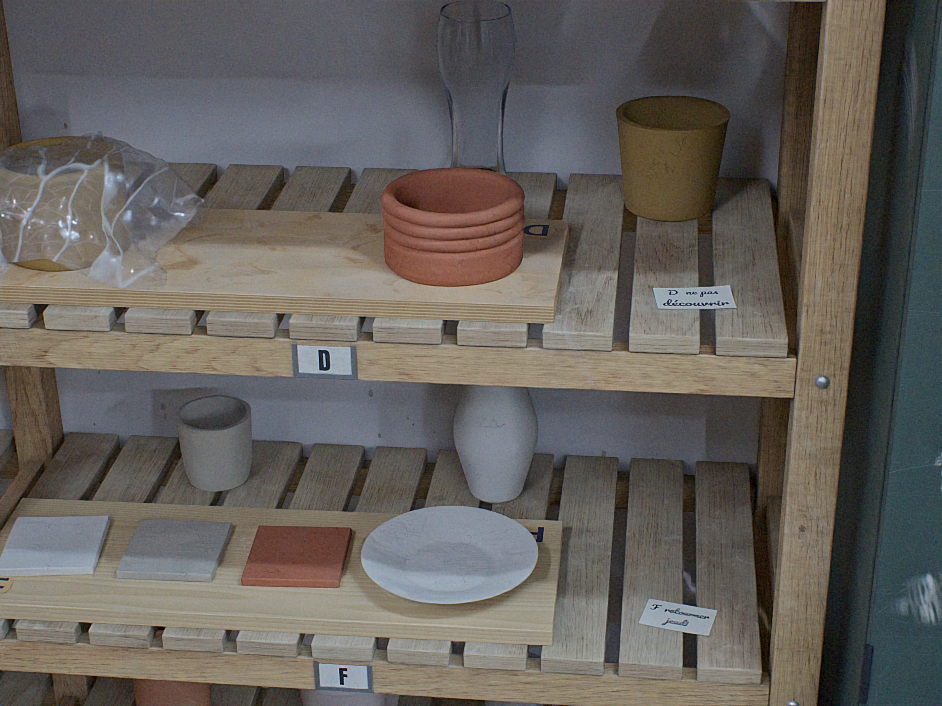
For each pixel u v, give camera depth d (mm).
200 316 1527
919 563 1400
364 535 1779
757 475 1917
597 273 1565
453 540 1752
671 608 1683
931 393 1329
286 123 1824
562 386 1482
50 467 1952
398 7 1751
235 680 1673
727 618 1667
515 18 1742
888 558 1402
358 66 1785
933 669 1446
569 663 1614
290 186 1780
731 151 1780
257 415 1994
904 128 1341
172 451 1985
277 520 1808
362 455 1975
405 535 1749
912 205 1285
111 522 1810
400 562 1715
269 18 1773
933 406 1334
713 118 1691
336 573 1699
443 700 2112
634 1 1720
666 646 1628
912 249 1285
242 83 1809
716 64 1739
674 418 1931
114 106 1838
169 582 1706
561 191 1806
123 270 1543
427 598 1638
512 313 1468
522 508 1857
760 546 1940
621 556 2024
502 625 1632
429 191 1576
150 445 1995
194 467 1882
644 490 1887
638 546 1785
